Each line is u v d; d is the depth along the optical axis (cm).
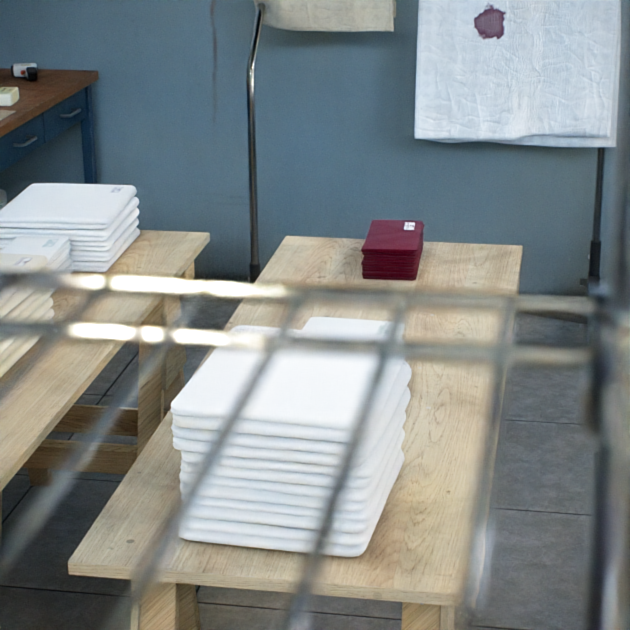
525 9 482.9
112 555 216.1
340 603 347.7
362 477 209.8
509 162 544.3
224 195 568.1
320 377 221.4
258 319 312.7
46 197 358.2
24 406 269.2
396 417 228.8
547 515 389.0
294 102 550.7
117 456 365.6
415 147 548.5
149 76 557.0
